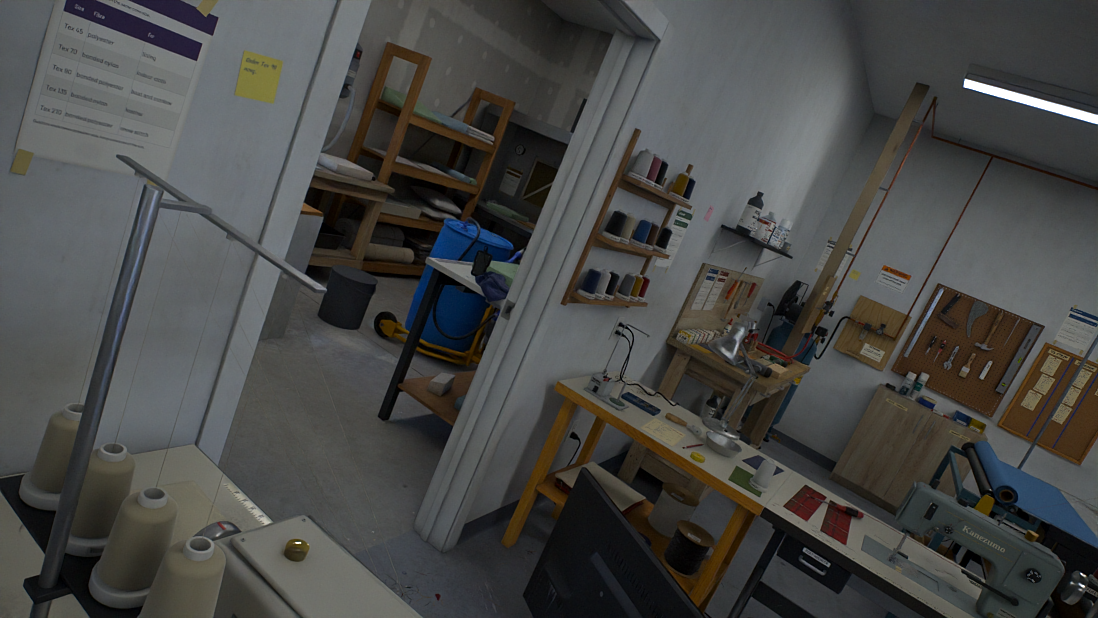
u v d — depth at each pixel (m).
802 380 5.987
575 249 2.323
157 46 0.978
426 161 6.516
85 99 0.933
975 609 2.093
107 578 0.643
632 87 2.198
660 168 2.481
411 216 5.914
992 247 5.284
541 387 2.642
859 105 5.092
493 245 4.339
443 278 3.284
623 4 1.914
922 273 5.528
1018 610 2.006
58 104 0.909
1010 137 4.819
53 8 0.856
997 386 5.249
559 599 2.198
